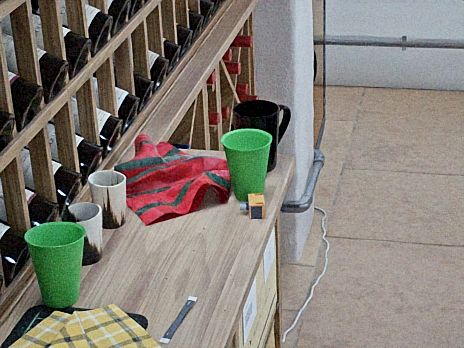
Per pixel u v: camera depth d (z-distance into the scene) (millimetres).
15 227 1516
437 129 4023
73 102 1827
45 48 1611
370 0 4288
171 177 1767
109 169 1826
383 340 2787
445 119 4107
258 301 1731
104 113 1833
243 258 1545
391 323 2856
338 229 3344
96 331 1376
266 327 1824
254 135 1718
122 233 1630
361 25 4344
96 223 1520
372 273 3095
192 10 2429
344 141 3959
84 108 1764
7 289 1452
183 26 2298
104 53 1770
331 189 3601
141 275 1514
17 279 1475
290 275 3105
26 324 1407
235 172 1682
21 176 1483
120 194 1620
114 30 1831
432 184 3603
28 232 1428
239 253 1559
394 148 3883
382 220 3386
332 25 4373
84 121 1776
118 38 1837
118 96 1910
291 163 1835
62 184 1633
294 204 3042
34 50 1502
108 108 1874
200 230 1628
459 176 3650
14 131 1451
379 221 3381
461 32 4263
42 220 1540
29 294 1480
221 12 2615
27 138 1472
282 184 1761
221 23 2575
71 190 1635
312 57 3159
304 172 3154
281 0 2799
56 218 1625
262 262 1748
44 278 1413
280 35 2846
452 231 3302
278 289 1928
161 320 1406
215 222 1650
